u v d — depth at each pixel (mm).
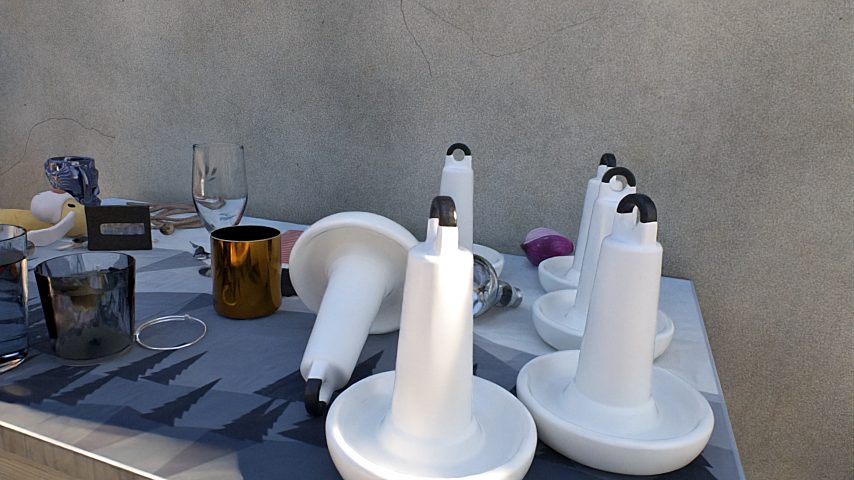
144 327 606
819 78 812
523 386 460
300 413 472
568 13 913
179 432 438
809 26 803
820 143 828
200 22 1167
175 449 418
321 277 611
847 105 807
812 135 829
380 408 447
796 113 830
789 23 811
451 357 375
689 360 605
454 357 376
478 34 971
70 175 1067
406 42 1019
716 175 885
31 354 549
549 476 408
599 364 436
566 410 455
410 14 1006
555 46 930
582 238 764
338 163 1121
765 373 920
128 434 433
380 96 1059
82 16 1276
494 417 441
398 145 1067
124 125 1300
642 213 413
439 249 363
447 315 369
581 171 957
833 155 825
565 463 424
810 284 870
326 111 1106
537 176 985
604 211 590
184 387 503
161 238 974
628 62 896
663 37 871
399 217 1098
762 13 820
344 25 1055
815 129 826
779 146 847
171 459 407
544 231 918
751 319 911
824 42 801
